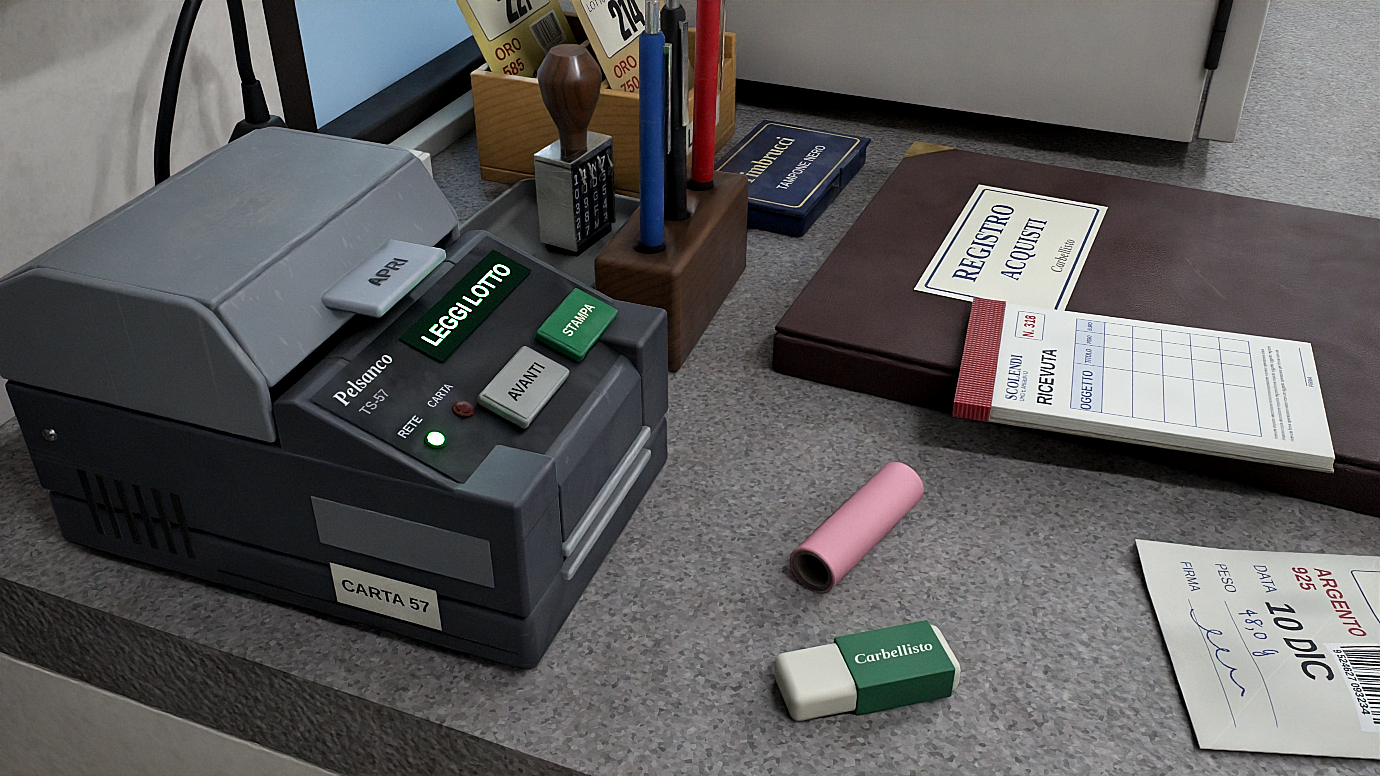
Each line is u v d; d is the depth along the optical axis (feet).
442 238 1.467
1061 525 1.457
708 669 1.277
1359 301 1.731
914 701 1.236
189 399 1.215
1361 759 1.187
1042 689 1.255
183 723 1.409
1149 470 1.541
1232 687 1.239
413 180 1.403
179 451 1.262
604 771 1.175
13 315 1.241
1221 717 1.215
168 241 1.246
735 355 1.753
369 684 1.263
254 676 1.304
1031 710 1.233
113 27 1.654
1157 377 1.546
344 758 1.319
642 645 1.305
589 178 1.930
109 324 1.199
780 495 1.503
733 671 1.275
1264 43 2.761
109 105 1.674
